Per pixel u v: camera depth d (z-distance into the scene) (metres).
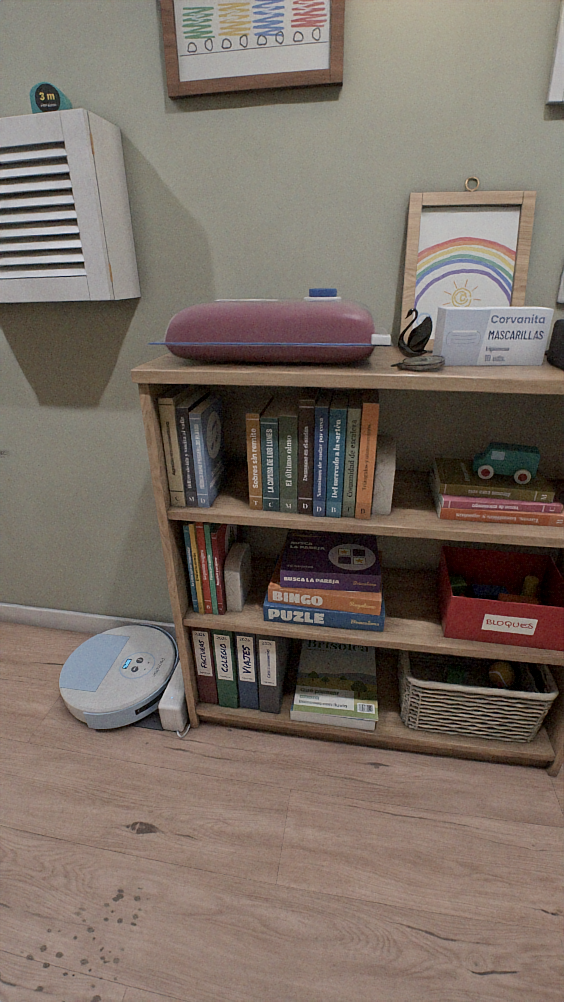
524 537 0.793
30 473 1.267
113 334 1.051
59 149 0.784
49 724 1.192
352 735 1.098
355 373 0.709
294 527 0.864
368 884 0.864
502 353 0.745
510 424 0.972
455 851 0.912
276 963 0.760
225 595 1.032
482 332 0.731
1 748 1.129
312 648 1.282
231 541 1.055
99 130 0.797
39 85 0.782
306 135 0.821
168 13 0.757
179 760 1.102
